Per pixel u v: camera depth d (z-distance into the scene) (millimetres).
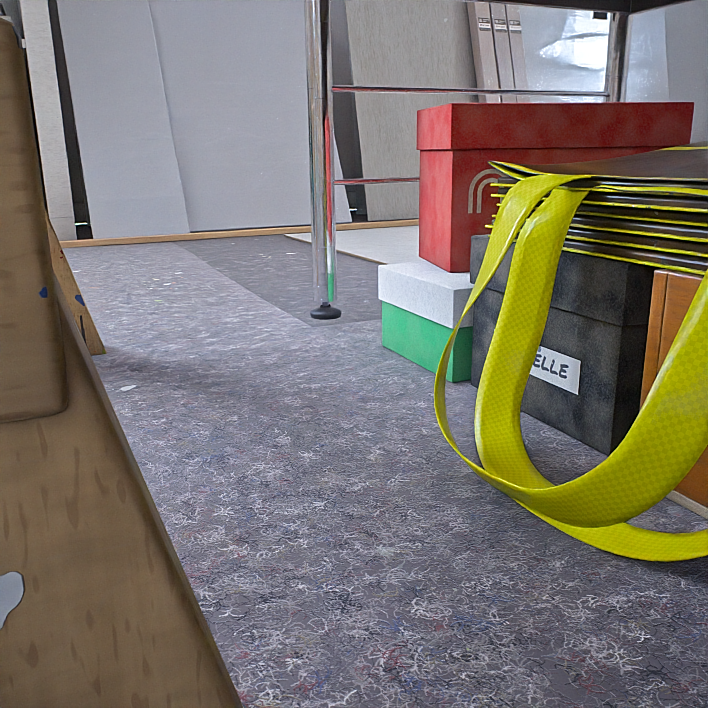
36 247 74
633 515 301
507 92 752
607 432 417
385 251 1251
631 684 242
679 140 597
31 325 75
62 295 98
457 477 397
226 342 686
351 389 545
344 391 541
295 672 250
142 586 87
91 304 869
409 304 597
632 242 388
